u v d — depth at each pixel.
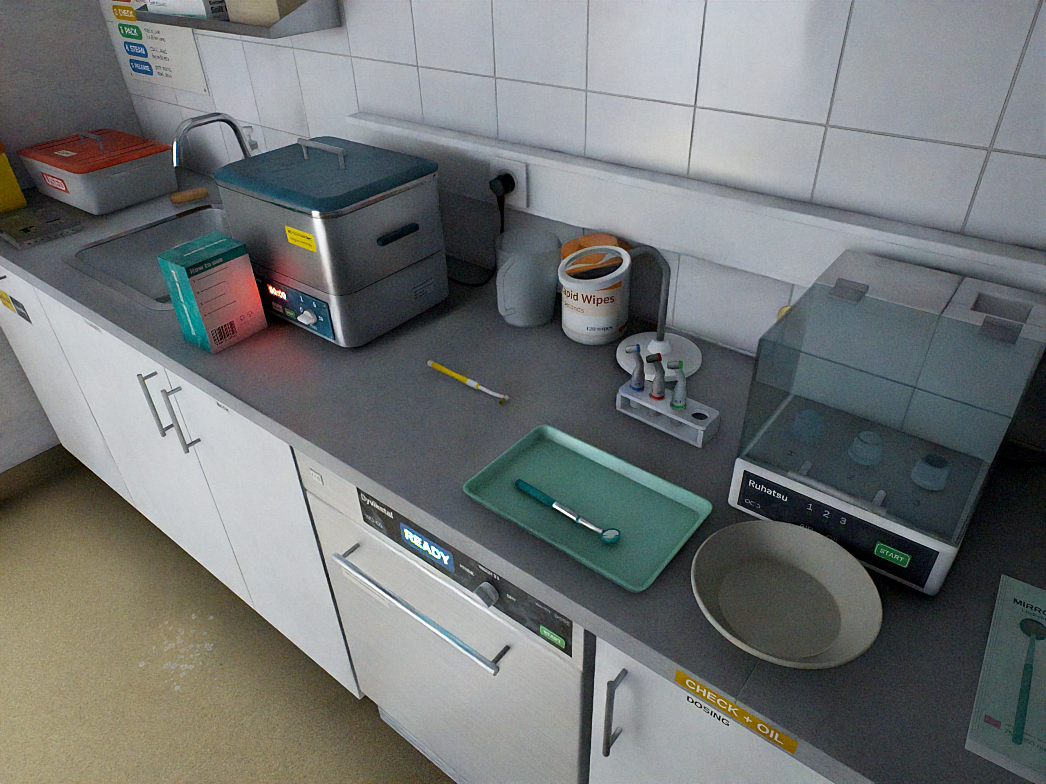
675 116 1.118
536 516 0.928
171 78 1.992
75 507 2.286
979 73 0.853
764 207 1.047
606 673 0.885
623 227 1.219
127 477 2.007
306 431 1.093
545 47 1.206
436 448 1.050
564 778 1.102
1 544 2.163
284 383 1.202
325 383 1.199
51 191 1.963
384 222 1.212
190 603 1.960
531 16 1.195
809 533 0.843
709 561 0.825
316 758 1.598
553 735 1.055
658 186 1.141
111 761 1.606
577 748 1.026
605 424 1.085
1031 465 0.956
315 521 1.254
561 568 0.859
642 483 0.972
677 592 0.825
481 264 1.548
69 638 1.879
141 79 2.098
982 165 0.894
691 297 1.256
